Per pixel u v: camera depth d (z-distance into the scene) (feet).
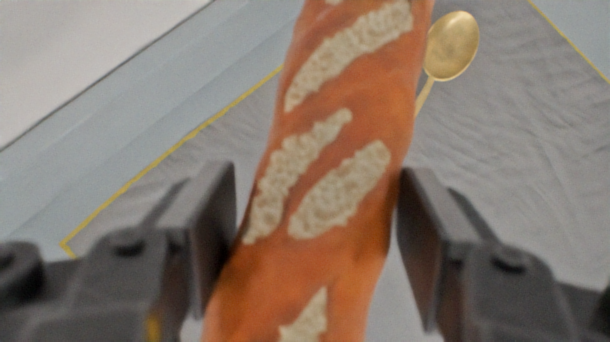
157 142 1.114
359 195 0.297
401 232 0.322
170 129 1.127
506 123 1.283
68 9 0.658
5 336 0.185
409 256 0.292
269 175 0.313
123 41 0.834
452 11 1.348
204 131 1.137
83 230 1.035
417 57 0.355
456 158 1.230
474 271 0.186
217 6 0.941
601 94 1.362
